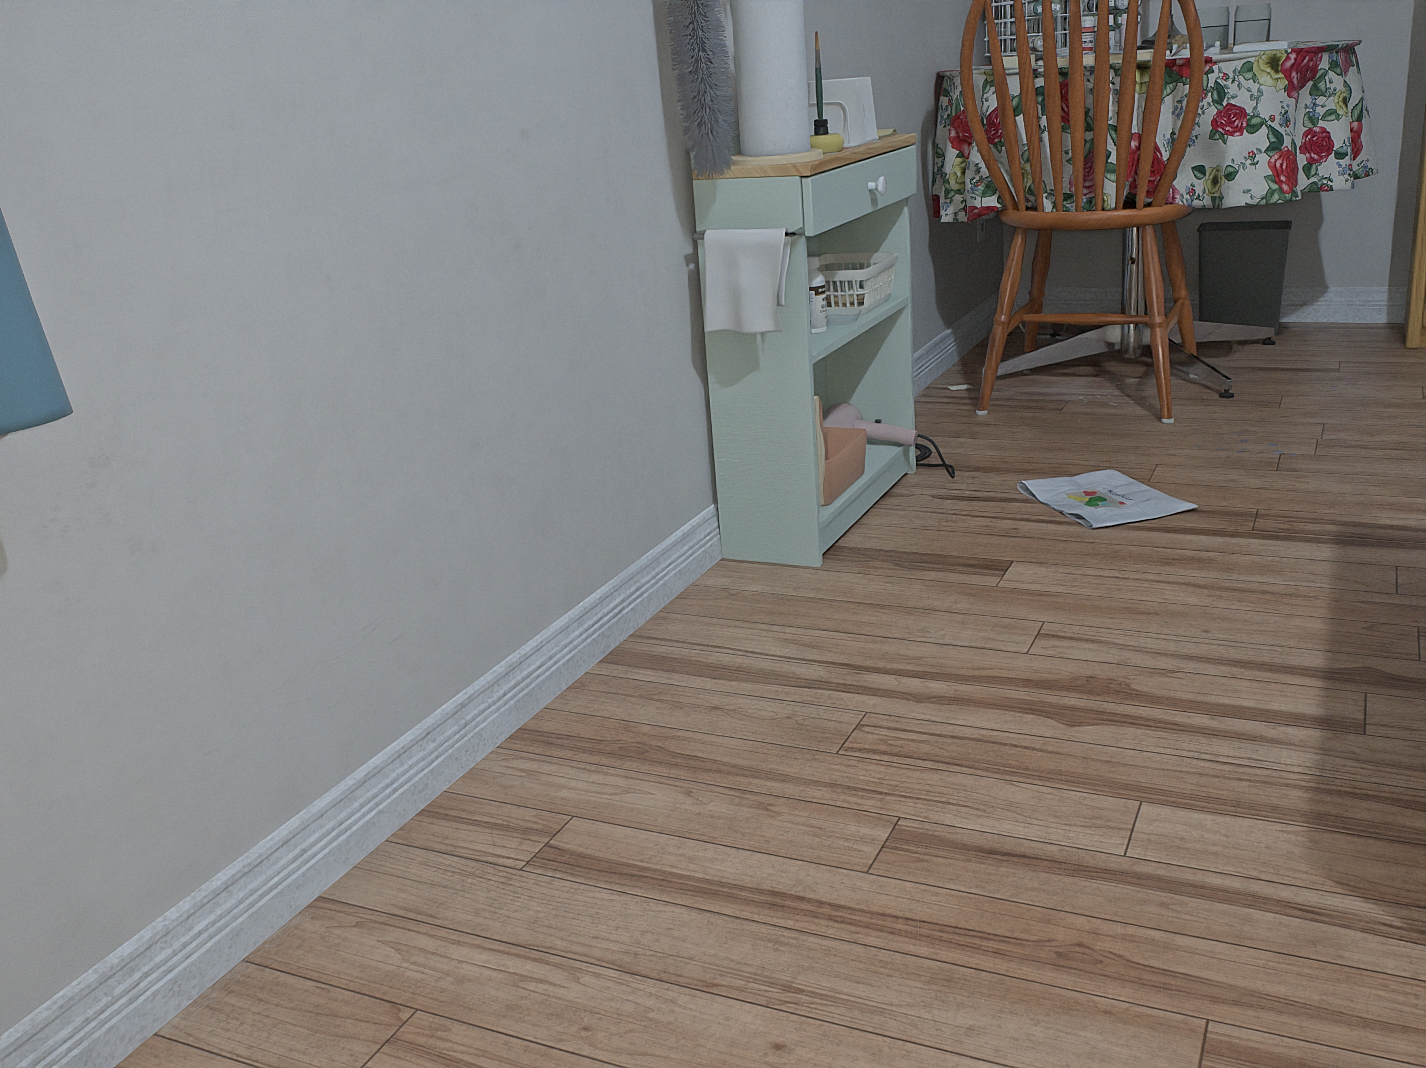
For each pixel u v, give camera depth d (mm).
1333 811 1474
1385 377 3142
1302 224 3689
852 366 2706
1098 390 3231
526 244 1760
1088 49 3210
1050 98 2819
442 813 1615
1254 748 1612
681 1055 1193
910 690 1825
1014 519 2428
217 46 1269
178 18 1226
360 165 1461
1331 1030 1160
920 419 3110
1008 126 2891
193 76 1246
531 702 1833
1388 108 3511
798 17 2052
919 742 1688
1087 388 3257
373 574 1534
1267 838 1436
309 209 1396
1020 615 2030
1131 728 1681
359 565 1511
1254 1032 1165
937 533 2391
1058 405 3132
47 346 1009
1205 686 1770
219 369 1303
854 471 2437
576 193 1861
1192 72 2686
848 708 1789
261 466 1363
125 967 1248
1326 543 2206
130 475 1218
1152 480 2573
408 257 1546
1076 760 1618
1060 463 2717
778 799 1586
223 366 1307
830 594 2164
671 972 1302
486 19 1644
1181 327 3224
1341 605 1975
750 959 1311
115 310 1189
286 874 1425
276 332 1367
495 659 1771
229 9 1279
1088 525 2367
